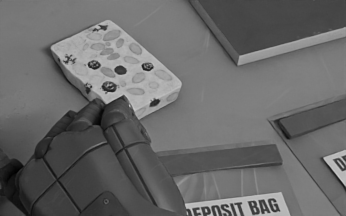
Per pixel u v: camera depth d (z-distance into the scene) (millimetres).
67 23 845
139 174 537
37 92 784
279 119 786
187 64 823
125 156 540
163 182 538
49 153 552
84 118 561
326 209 727
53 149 551
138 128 553
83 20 849
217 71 820
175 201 537
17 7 853
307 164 754
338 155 753
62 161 547
